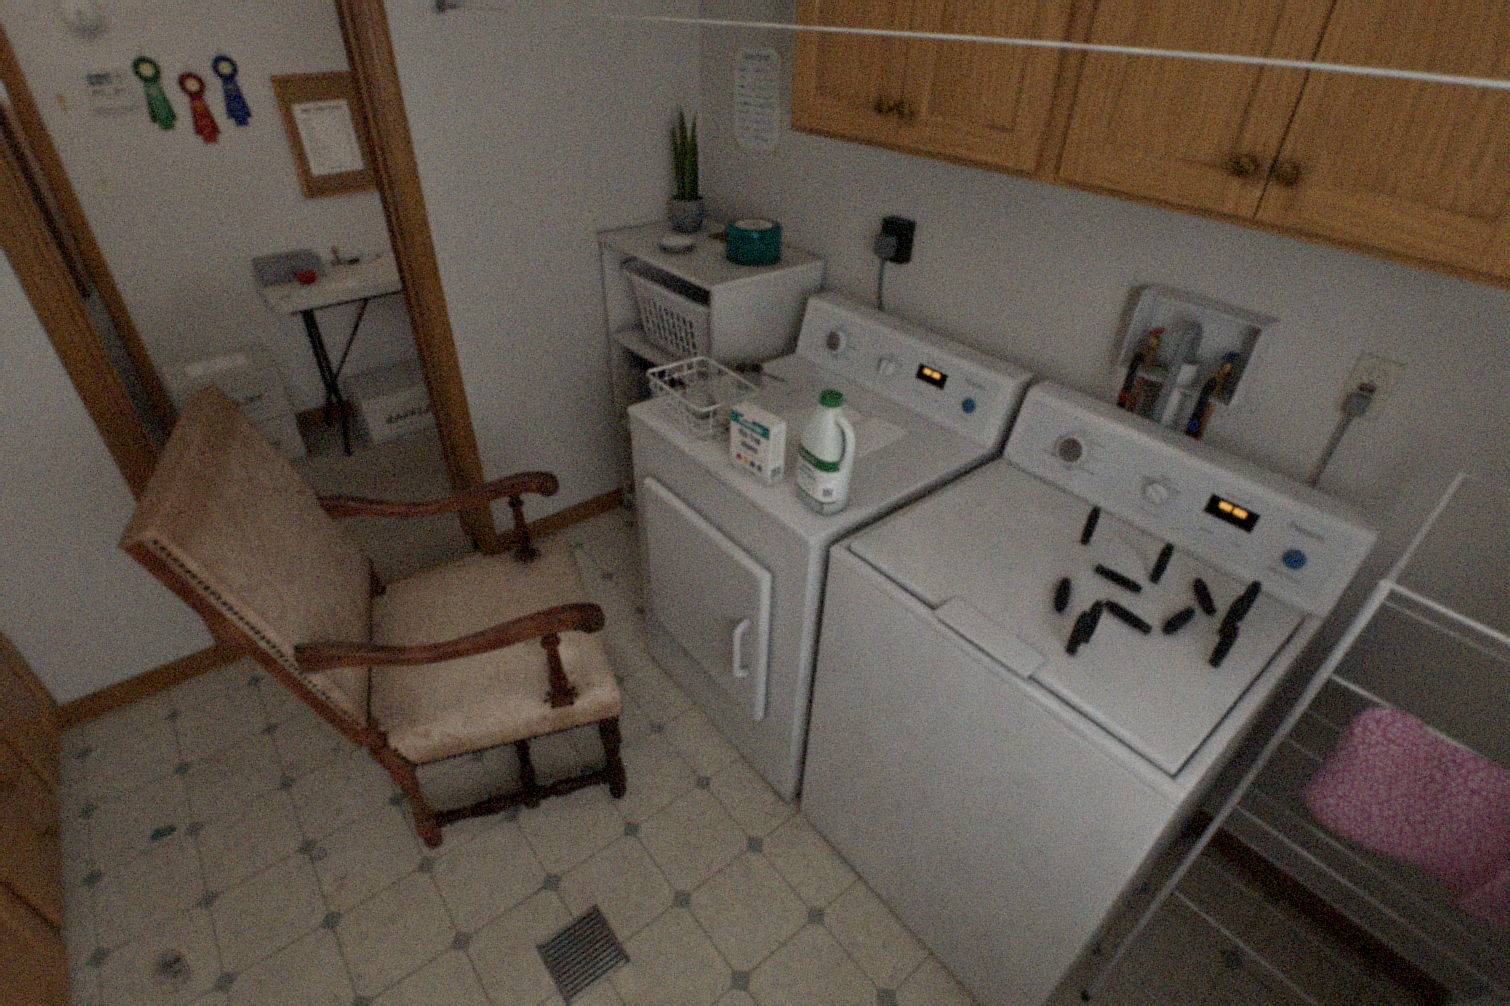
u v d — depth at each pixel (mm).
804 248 2283
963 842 1373
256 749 2026
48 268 1592
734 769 2020
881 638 1353
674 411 1803
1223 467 1334
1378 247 959
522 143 2129
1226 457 1364
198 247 2935
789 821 1894
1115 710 1051
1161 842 1184
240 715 2120
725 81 2294
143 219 2778
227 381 2940
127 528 1139
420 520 2931
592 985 1558
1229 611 1152
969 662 1187
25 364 1641
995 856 1310
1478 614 1247
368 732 1506
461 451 2467
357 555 1821
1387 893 1535
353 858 1778
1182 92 1078
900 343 1835
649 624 2249
